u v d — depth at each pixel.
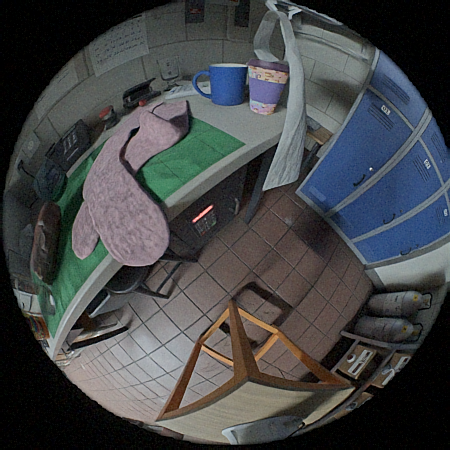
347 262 0.831
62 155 0.157
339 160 0.564
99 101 0.211
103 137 0.213
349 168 0.542
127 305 0.679
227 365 0.566
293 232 0.915
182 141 0.185
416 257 0.286
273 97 0.185
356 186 0.536
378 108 0.201
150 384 0.403
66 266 0.103
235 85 0.188
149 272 0.784
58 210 0.107
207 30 0.170
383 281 0.623
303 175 1.113
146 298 0.717
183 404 0.331
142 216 0.132
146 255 0.133
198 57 0.310
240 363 0.150
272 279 0.798
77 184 0.158
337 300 0.725
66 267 0.103
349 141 0.445
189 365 0.321
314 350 0.582
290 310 0.721
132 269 0.379
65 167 0.163
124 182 0.143
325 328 0.649
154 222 0.134
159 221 0.136
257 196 0.594
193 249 0.664
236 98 0.219
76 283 0.098
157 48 0.171
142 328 0.629
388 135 0.244
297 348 0.350
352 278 0.780
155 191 0.151
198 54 0.293
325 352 0.559
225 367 0.559
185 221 0.436
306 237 0.904
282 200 1.006
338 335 0.608
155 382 0.426
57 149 0.148
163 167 0.165
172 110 0.222
